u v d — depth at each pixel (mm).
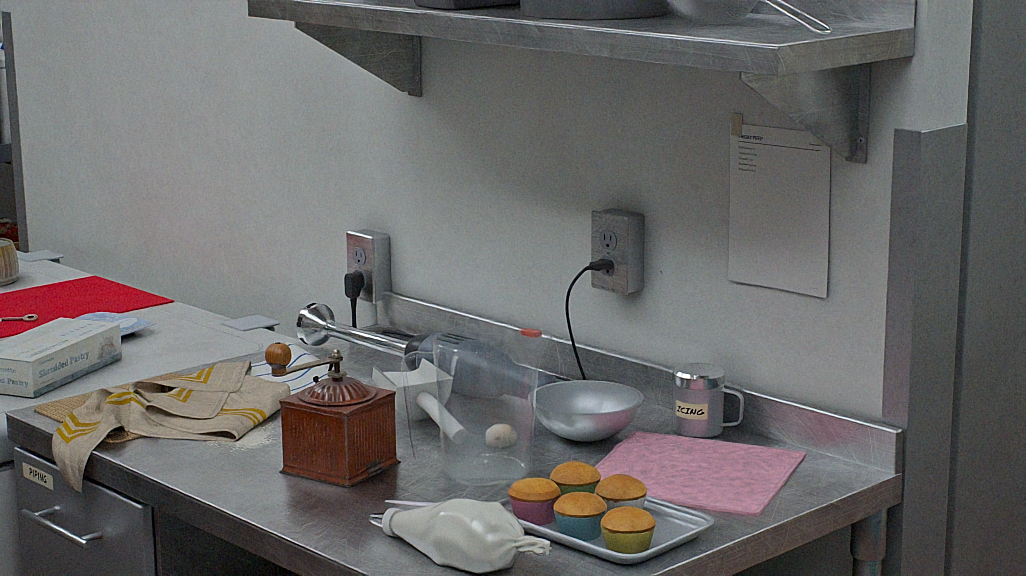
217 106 3401
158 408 2611
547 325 2843
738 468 2391
